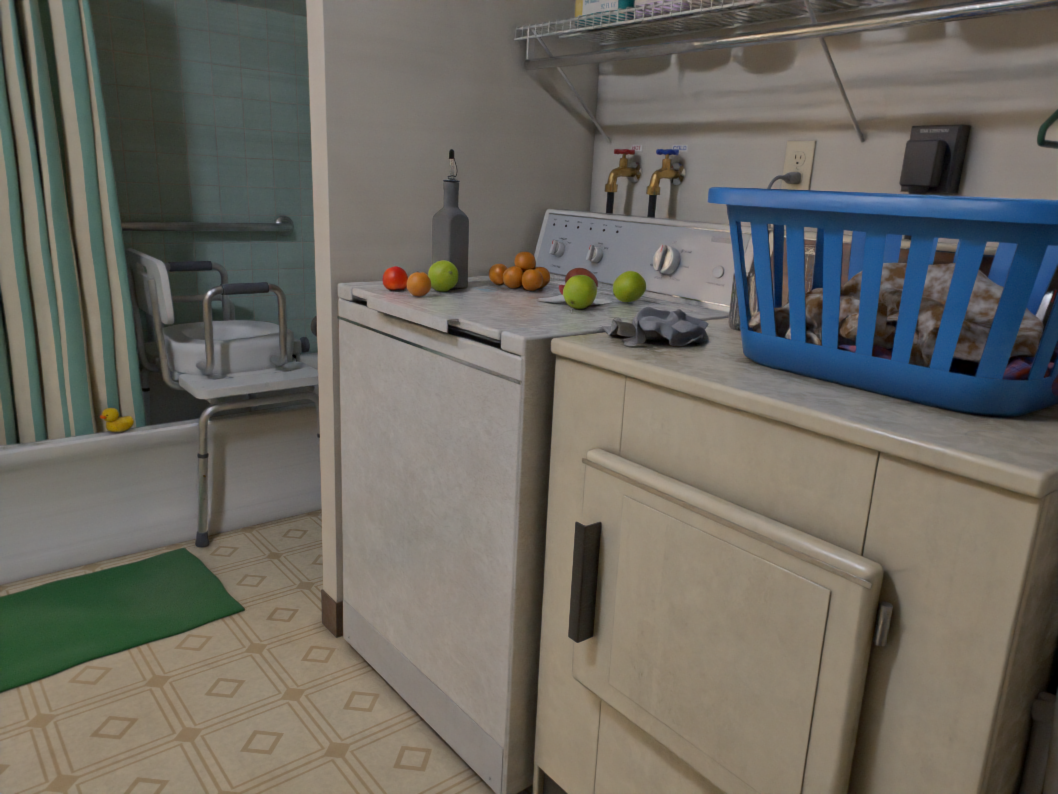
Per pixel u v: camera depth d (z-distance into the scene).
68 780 1.604
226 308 2.993
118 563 2.441
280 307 2.579
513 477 1.393
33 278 2.281
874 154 1.650
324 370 1.953
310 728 1.767
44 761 1.651
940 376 0.980
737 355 1.255
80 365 2.378
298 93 3.239
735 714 1.088
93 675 1.920
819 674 0.979
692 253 1.763
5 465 2.237
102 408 2.495
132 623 2.127
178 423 2.523
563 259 2.070
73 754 1.671
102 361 2.456
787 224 1.083
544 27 1.991
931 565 0.890
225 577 2.384
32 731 1.733
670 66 2.021
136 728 1.750
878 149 1.642
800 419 0.978
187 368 2.583
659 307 1.698
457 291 1.789
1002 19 1.447
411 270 1.989
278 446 2.732
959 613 0.874
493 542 1.469
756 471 1.054
